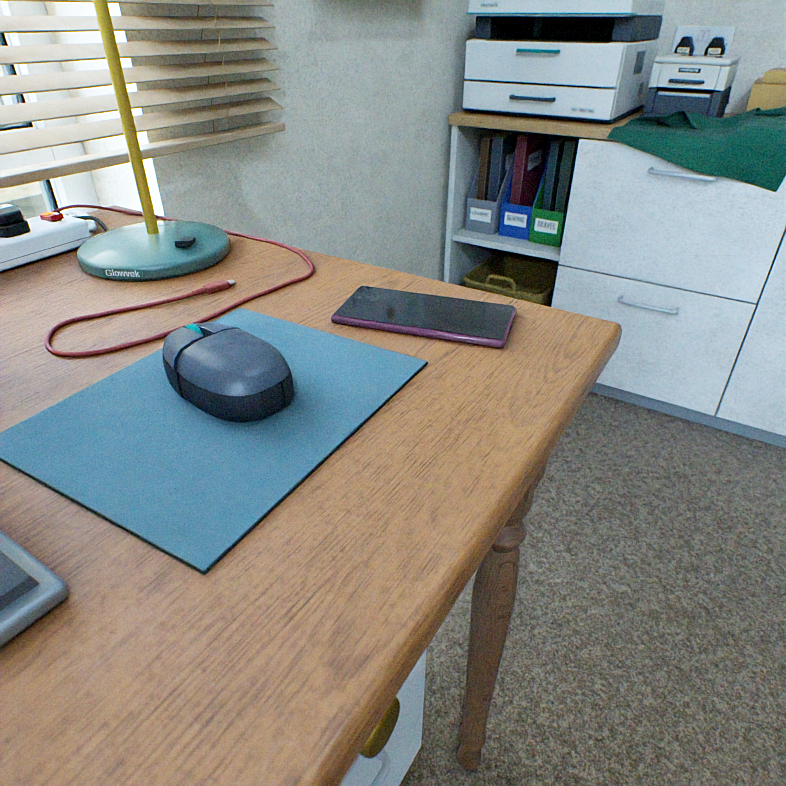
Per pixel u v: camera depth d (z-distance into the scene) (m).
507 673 1.010
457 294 0.549
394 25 1.298
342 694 0.225
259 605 0.258
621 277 1.520
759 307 1.374
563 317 0.507
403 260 1.645
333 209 1.307
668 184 1.356
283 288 0.559
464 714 0.812
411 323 0.477
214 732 0.213
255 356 0.369
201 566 0.273
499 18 1.507
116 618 0.253
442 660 1.030
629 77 1.424
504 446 0.355
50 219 0.632
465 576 0.285
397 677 0.239
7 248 0.584
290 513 0.306
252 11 0.967
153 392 0.399
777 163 1.226
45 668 0.233
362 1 1.186
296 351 0.448
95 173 0.984
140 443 0.351
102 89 0.877
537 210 1.639
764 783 0.866
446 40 1.497
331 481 0.327
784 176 1.231
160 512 0.302
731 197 1.301
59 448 0.347
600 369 0.458
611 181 1.419
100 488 0.318
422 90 1.471
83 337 0.473
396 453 0.349
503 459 0.344
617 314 1.566
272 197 1.134
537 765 0.886
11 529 0.296
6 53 0.663
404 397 0.400
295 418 0.373
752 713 0.953
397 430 0.368
